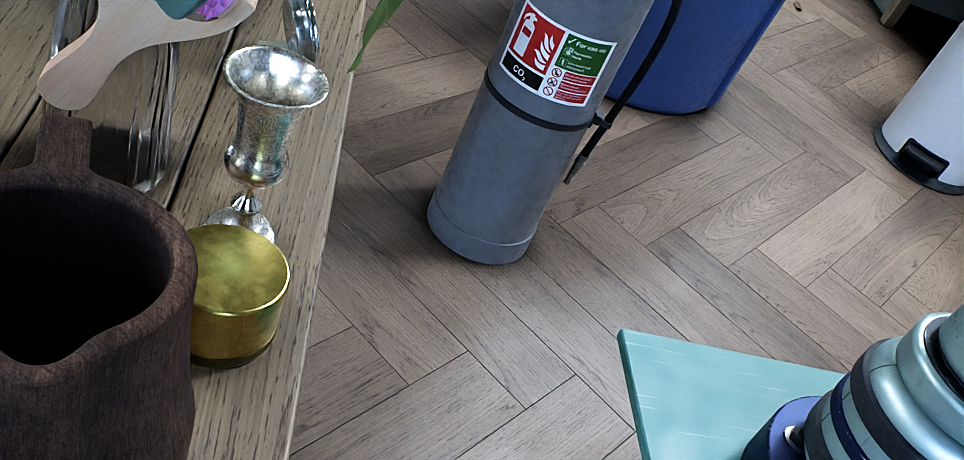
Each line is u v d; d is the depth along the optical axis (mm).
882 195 2481
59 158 383
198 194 640
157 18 483
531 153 1546
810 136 2593
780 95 2727
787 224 2196
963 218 2550
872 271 2173
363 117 1915
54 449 333
